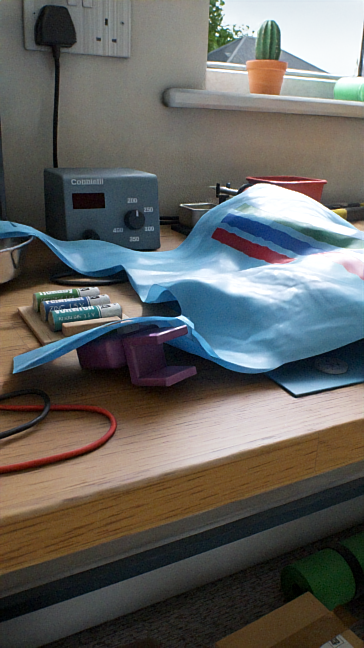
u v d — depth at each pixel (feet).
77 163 2.595
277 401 0.993
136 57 2.564
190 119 2.787
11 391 0.994
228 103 2.730
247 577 3.957
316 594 3.455
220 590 3.836
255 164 3.047
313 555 3.719
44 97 2.434
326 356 1.181
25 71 2.364
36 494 0.722
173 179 2.848
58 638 3.406
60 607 3.333
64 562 3.304
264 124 2.993
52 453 0.814
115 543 3.442
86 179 1.980
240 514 3.860
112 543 3.431
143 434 0.873
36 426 0.884
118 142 2.654
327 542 4.321
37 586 3.021
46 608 3.285
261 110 2.846
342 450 0.939
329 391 1.038
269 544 4.068
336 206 3.087
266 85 3.146
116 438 0.859
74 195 1.972
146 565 3.254
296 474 0.902
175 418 0.924
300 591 3.668
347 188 3.406
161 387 1.031
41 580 3.234
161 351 1.055
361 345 1.248
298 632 3.137
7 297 1.517
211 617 3.617
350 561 3.647
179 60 2.663
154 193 2.092
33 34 2.305
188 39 2.650
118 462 0.798
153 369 1.038
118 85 2.567
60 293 1.375
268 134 3.025
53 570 3.285
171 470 0.785
